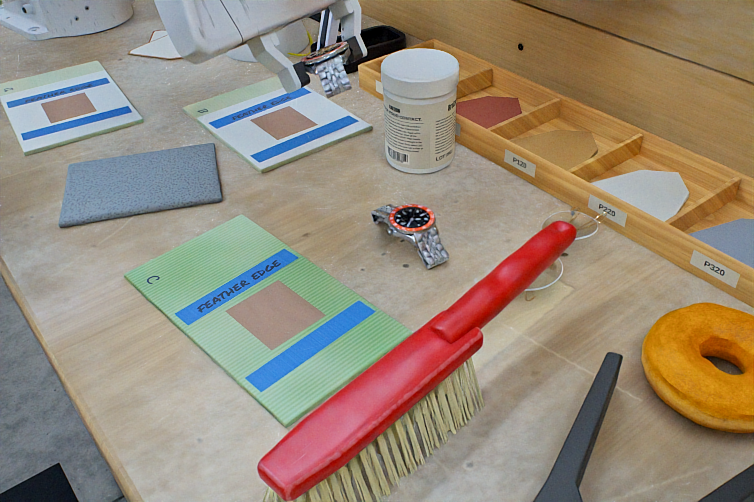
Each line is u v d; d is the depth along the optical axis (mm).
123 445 469
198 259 611
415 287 582
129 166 725
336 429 399
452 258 609
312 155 749
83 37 1027
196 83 895
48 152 772
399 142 695
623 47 738
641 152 716
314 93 851
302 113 812
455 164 727
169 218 668
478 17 888
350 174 718
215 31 496
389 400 414
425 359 436
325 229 647
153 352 534
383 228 645
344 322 545
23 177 733
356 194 690
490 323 546
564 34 792
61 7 1009
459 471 445
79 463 1464
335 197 687
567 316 550
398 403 414
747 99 654
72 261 622
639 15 708
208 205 683
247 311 556
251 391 495
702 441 457
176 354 531
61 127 804
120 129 807
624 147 695
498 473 443
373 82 841
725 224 616
